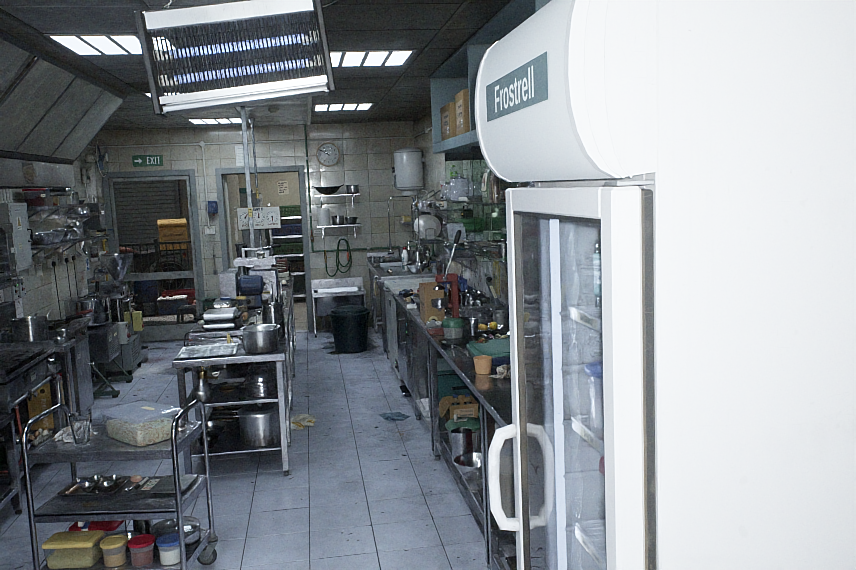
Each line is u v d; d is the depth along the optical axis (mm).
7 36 3915
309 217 10176
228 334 5392
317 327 10358
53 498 3704
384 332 8864
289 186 13175
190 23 2361
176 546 3628
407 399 6852
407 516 4435
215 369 6042
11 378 4782
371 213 10287
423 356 6298
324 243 10245
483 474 3740
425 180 9495
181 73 2376
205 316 5650
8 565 4068
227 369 6024
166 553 3576
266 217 8952
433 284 5647
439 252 8793
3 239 5650
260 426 5128
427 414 5815
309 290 10272
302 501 4714
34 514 3539
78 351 6250
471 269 6838
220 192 9964
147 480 3893
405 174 9355
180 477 3861
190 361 4946
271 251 12785
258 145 9979
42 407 5671
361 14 3799
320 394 7144
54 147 5770
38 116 5051
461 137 4945
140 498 3666
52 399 5600
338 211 10222
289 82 2423
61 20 3668
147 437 3545
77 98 5456
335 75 5815
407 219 10089
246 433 5151
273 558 4003
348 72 5687
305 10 2405
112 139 9718
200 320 6054
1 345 5543
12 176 5131
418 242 8385
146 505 3580
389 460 5349
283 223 13232
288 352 6582
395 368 7695
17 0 3303
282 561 3966
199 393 5073
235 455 5590
